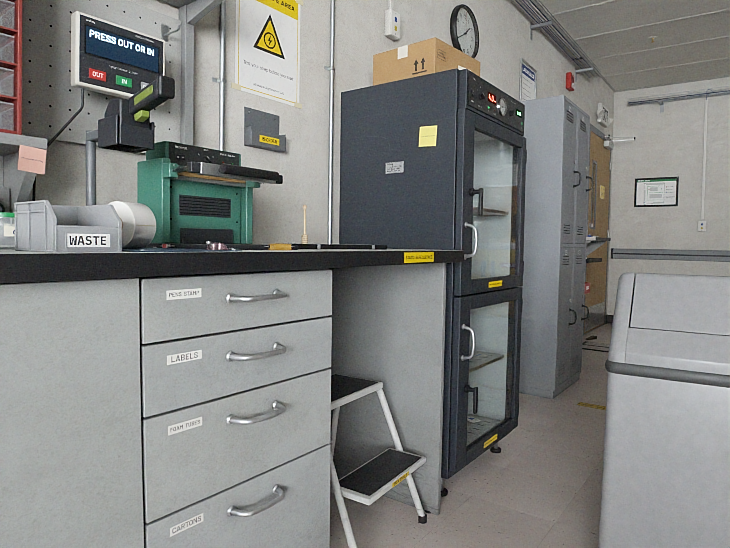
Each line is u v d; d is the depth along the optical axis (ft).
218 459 3.210
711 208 18.119
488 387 7.684
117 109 3.288
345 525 4.631
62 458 2.461
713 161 18.030
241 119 5.649
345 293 6.409
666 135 18.896
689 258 18.525
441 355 5.626
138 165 4.055
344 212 6.800
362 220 6.626
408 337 5.873
